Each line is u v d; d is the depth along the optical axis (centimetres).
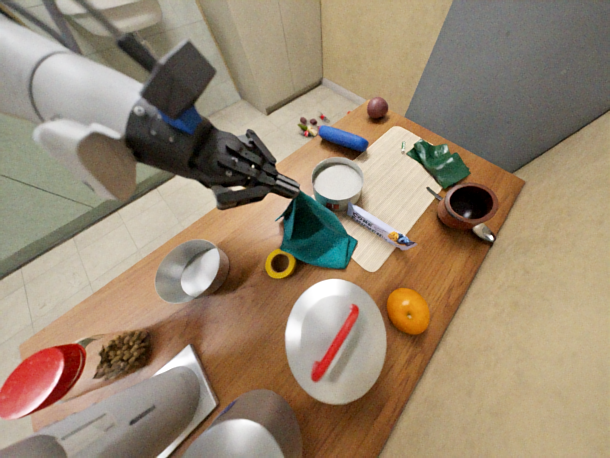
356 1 124.6
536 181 40.3
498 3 37.2
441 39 46.9
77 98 12.3
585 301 17.0
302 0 131.5
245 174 19.9
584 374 13.8
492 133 52.5
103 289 32.7
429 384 25.1
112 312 31.0
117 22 88.1
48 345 28.8
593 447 11.3
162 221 120.9
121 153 14.3
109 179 14.0
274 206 40.8
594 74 34.9
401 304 26.2
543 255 24.7
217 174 18.3
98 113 12.9
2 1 11.4
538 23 35.5
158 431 19.3
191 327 29.9
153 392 20.8
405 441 22.0
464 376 21.7
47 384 18.7
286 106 180.3
